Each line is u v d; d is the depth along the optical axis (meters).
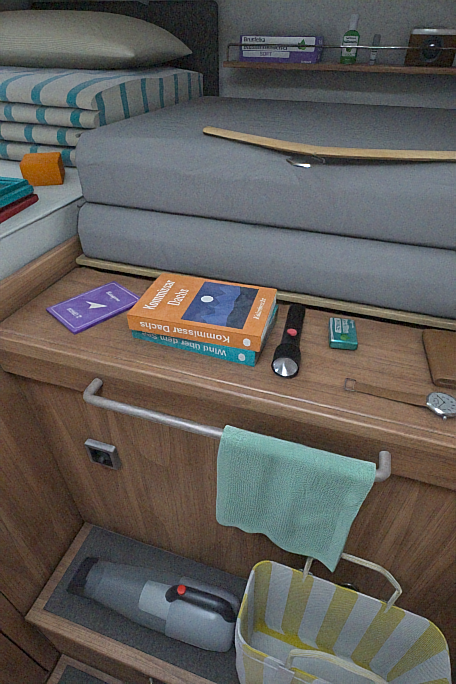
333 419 0.458
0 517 0.689
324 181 0.557
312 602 0.670
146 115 0.803
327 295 0.626
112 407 0.516
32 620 0.806
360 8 1.102
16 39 0.933
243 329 0.507
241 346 0.512
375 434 0.452
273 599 0.720
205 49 1.250
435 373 0.497
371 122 0.767
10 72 0.953
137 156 0.625
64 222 0.725
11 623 0.777
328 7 1.121
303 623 0.736
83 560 0.853
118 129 0.679
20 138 0.884
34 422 0.724
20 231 0.636
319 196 0.568
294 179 0.567
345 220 0.578
